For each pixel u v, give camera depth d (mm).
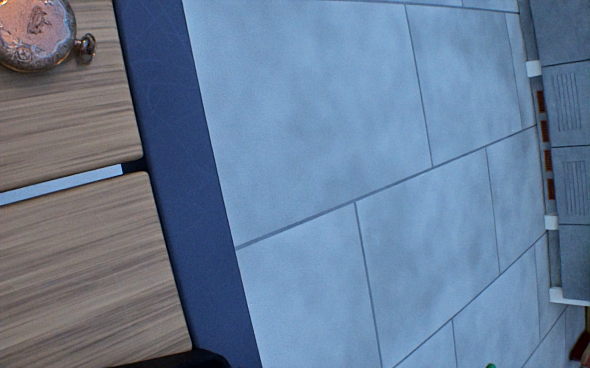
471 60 1928
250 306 1158
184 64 214
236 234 1134
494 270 2046
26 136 169
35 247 171
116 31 193
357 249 1422
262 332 1182
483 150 1978
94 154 187
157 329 204
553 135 2310
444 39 1784
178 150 212
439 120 1740
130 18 196
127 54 197
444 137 1762
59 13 166
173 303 210
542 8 2179
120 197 194
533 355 2405
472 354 1919
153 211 204
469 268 1887
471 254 1898
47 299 173
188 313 215
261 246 1183
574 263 2378
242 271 1144
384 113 1517
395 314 1549
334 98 1363
